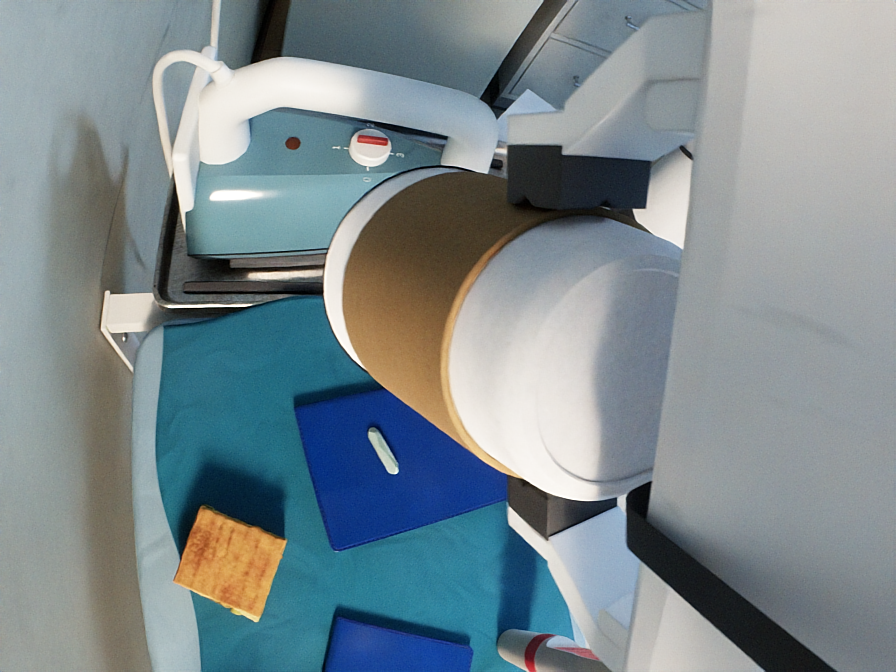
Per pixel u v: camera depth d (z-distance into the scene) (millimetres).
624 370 80
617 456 88
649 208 506
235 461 296
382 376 113
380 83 237
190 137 205
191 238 264
